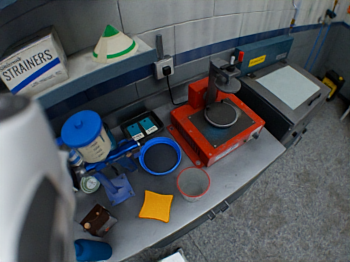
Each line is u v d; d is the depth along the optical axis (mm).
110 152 513
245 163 747
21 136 98
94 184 693
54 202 111
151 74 813
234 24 847
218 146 705
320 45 1735
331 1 1172
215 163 754
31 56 335
